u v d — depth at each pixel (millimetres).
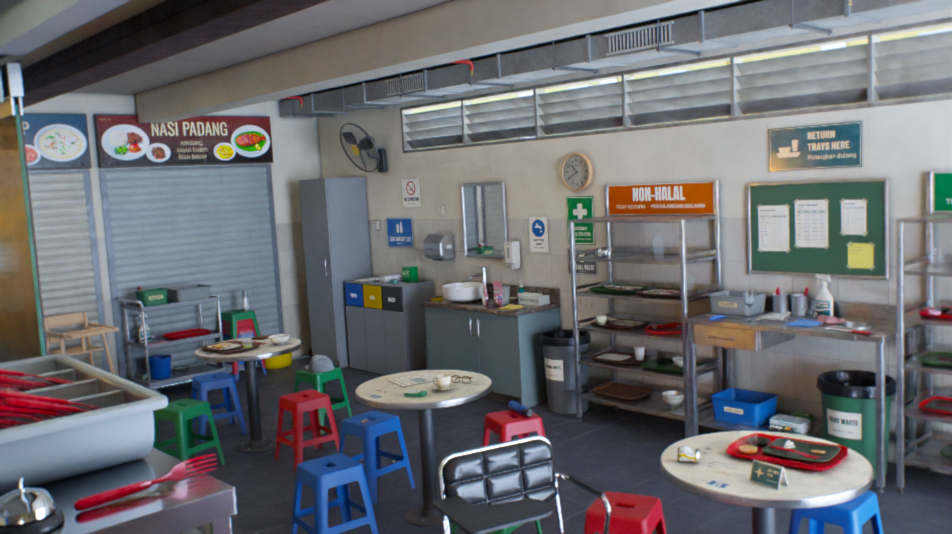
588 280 6718
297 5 1157
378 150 8487
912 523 4253
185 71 6643
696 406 5516
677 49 5542
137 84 7244
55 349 7573
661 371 5826
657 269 6220
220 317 8090
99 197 7784
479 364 7051
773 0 4857
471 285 7545
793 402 5546
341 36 5377
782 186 5420
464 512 2939
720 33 5125
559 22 4051
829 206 5210
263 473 5546
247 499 5091
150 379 7653
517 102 7149
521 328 6682
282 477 5448
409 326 7971
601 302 6645
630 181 6311
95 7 1277
